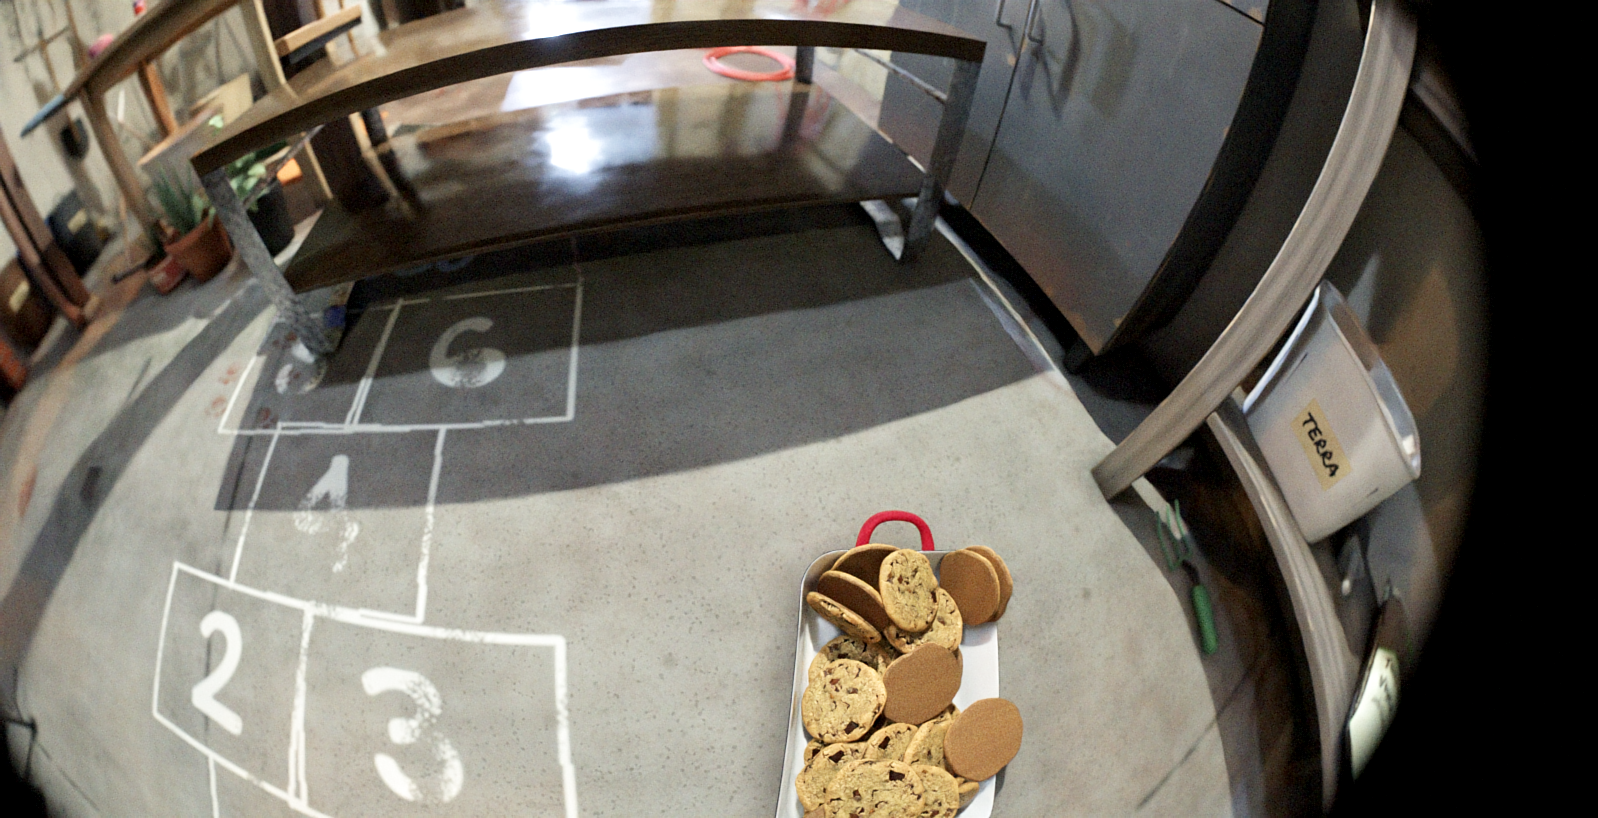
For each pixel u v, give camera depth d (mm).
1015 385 636
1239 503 389
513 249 902
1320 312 163
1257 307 236
